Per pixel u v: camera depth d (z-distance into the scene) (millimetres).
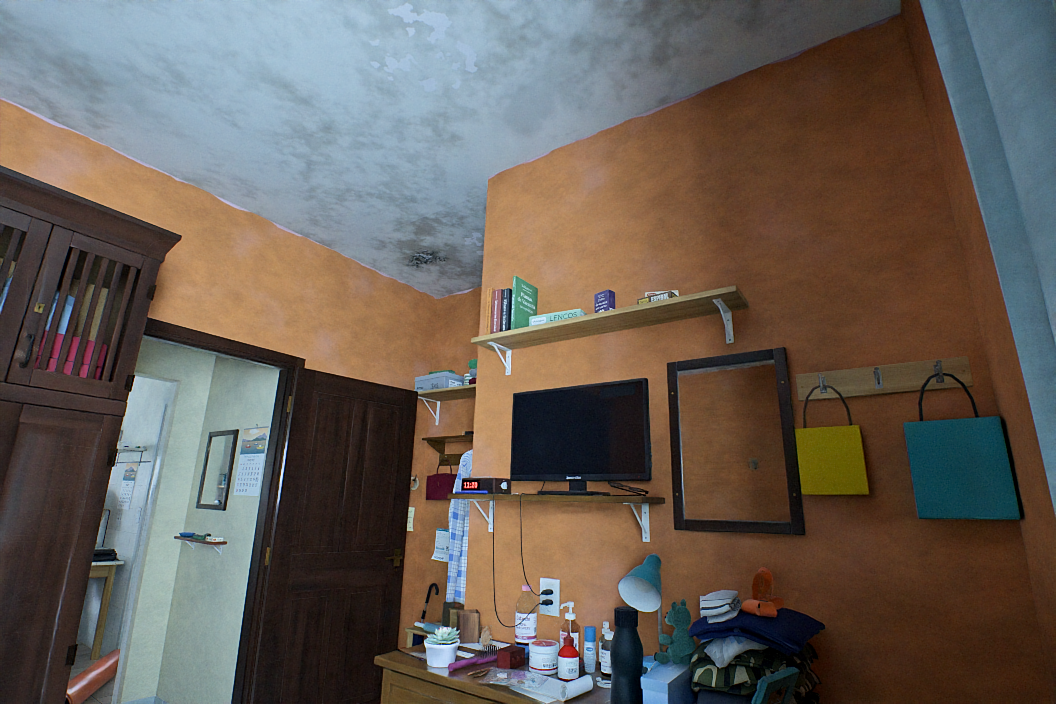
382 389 3373
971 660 1169
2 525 1508
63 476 1650
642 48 1808
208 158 2456
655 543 1665
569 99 2056
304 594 2794
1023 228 388
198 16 1703
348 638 2924
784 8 1633
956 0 450
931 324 1381
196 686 2960
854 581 1341
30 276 1644
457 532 2224
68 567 1629
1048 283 306
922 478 1251
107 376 1794
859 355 1464
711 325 1737
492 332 2084
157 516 3375
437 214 2920
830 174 1631
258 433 3208
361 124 2219
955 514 1197
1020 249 387
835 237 1578
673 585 1601
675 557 1619
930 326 1382
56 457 1642
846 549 1369
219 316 2704
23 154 2093
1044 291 313
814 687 1268
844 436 1371
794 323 1587
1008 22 327
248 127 2243
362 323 3483
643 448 1655
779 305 1626
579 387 1847
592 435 1770
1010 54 326
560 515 1884
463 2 1653
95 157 2316
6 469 1536
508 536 1989
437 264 3543
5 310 1581
